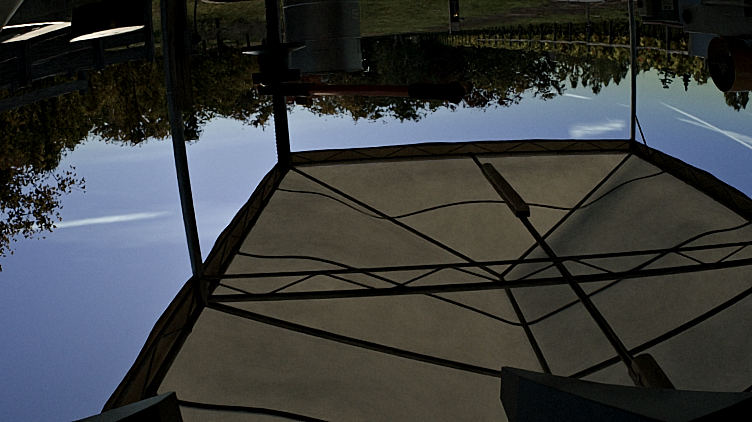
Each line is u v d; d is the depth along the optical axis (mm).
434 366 2829
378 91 1205
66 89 6195
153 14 9886
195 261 2590
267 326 2734
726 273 2956
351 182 5321
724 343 2471
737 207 3477
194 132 26125
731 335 2493
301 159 5544
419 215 4892
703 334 2658
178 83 2264
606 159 5438
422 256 4117
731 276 2914
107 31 504
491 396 2688
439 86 1103
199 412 1953
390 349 2753
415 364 2798
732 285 2853
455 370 2847
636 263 3515
